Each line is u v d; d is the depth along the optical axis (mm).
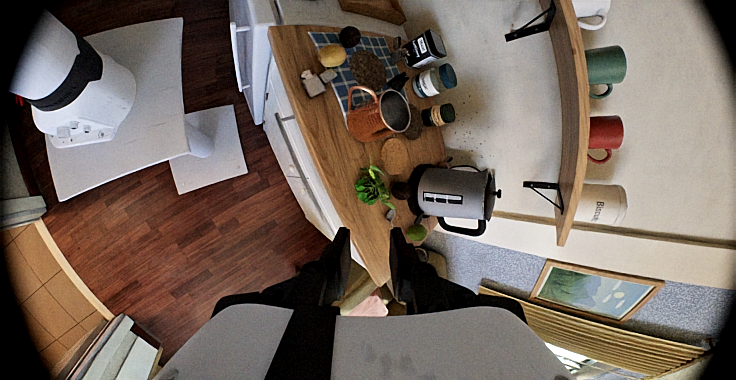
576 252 329
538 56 248
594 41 126
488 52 338
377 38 351
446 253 915
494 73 360
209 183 681
